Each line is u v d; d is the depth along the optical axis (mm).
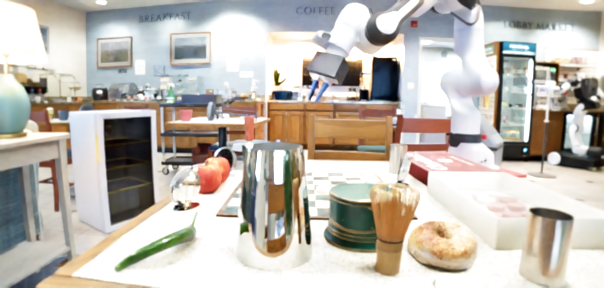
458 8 1094
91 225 2239
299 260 380
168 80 6034
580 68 5252
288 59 6487
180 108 5428
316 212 557
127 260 355
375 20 926
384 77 5854
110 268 355
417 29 5533
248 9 5749
